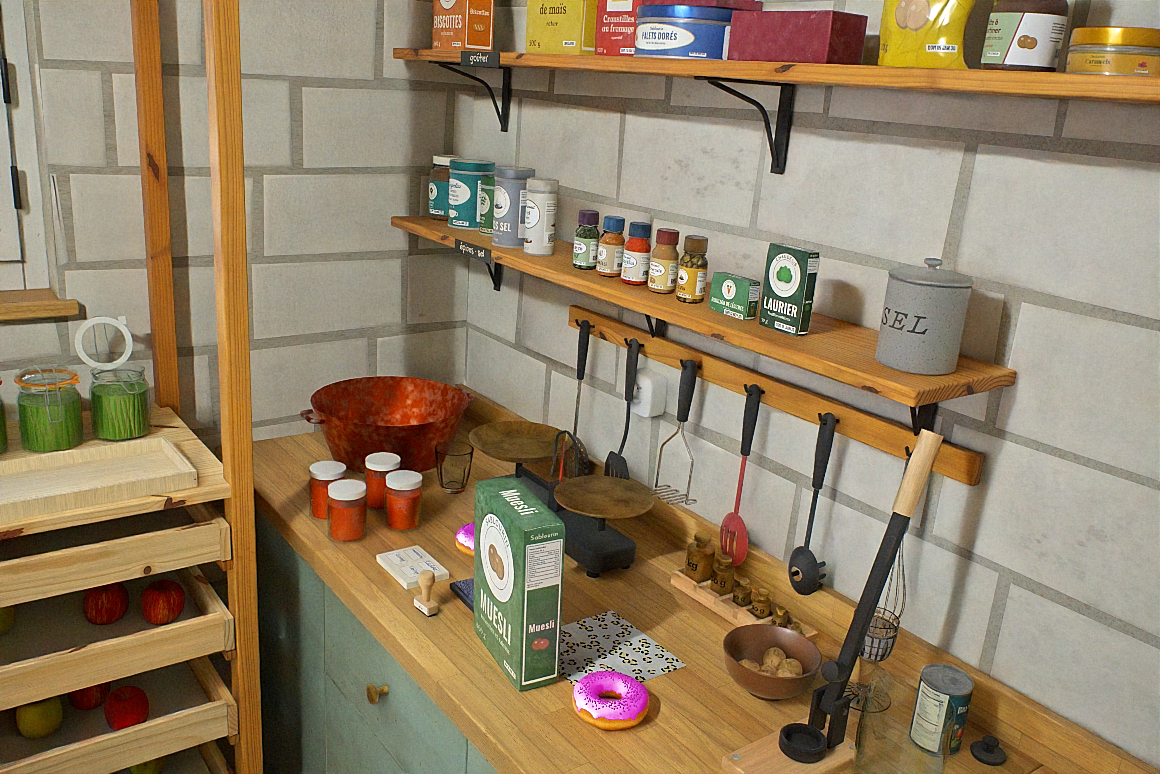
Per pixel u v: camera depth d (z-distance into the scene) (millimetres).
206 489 1663
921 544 1448
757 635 1470
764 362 1656
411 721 1552
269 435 2239
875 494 1503
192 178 1984
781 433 1643
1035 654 1322
